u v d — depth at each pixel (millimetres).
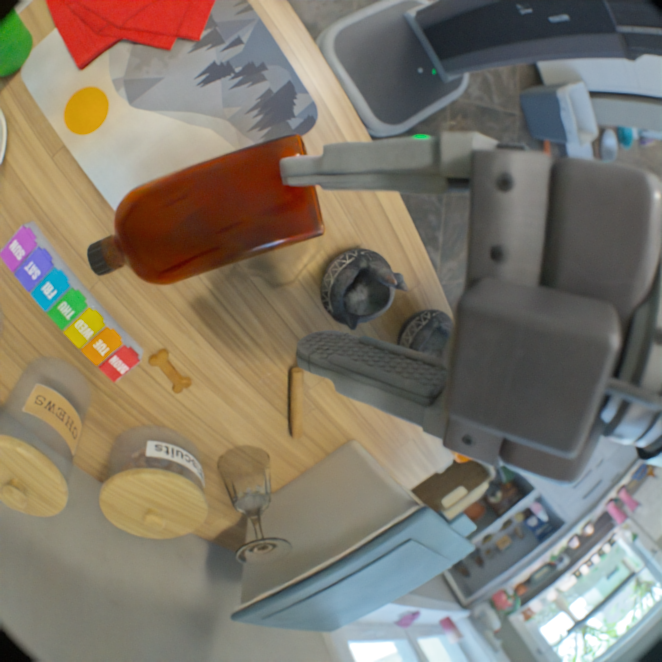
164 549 420
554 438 65
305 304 389
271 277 362
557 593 1759
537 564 1812
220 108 269
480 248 84
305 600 343
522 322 63
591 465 1967
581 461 82
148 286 320
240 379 403
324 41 780
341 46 793
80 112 222
